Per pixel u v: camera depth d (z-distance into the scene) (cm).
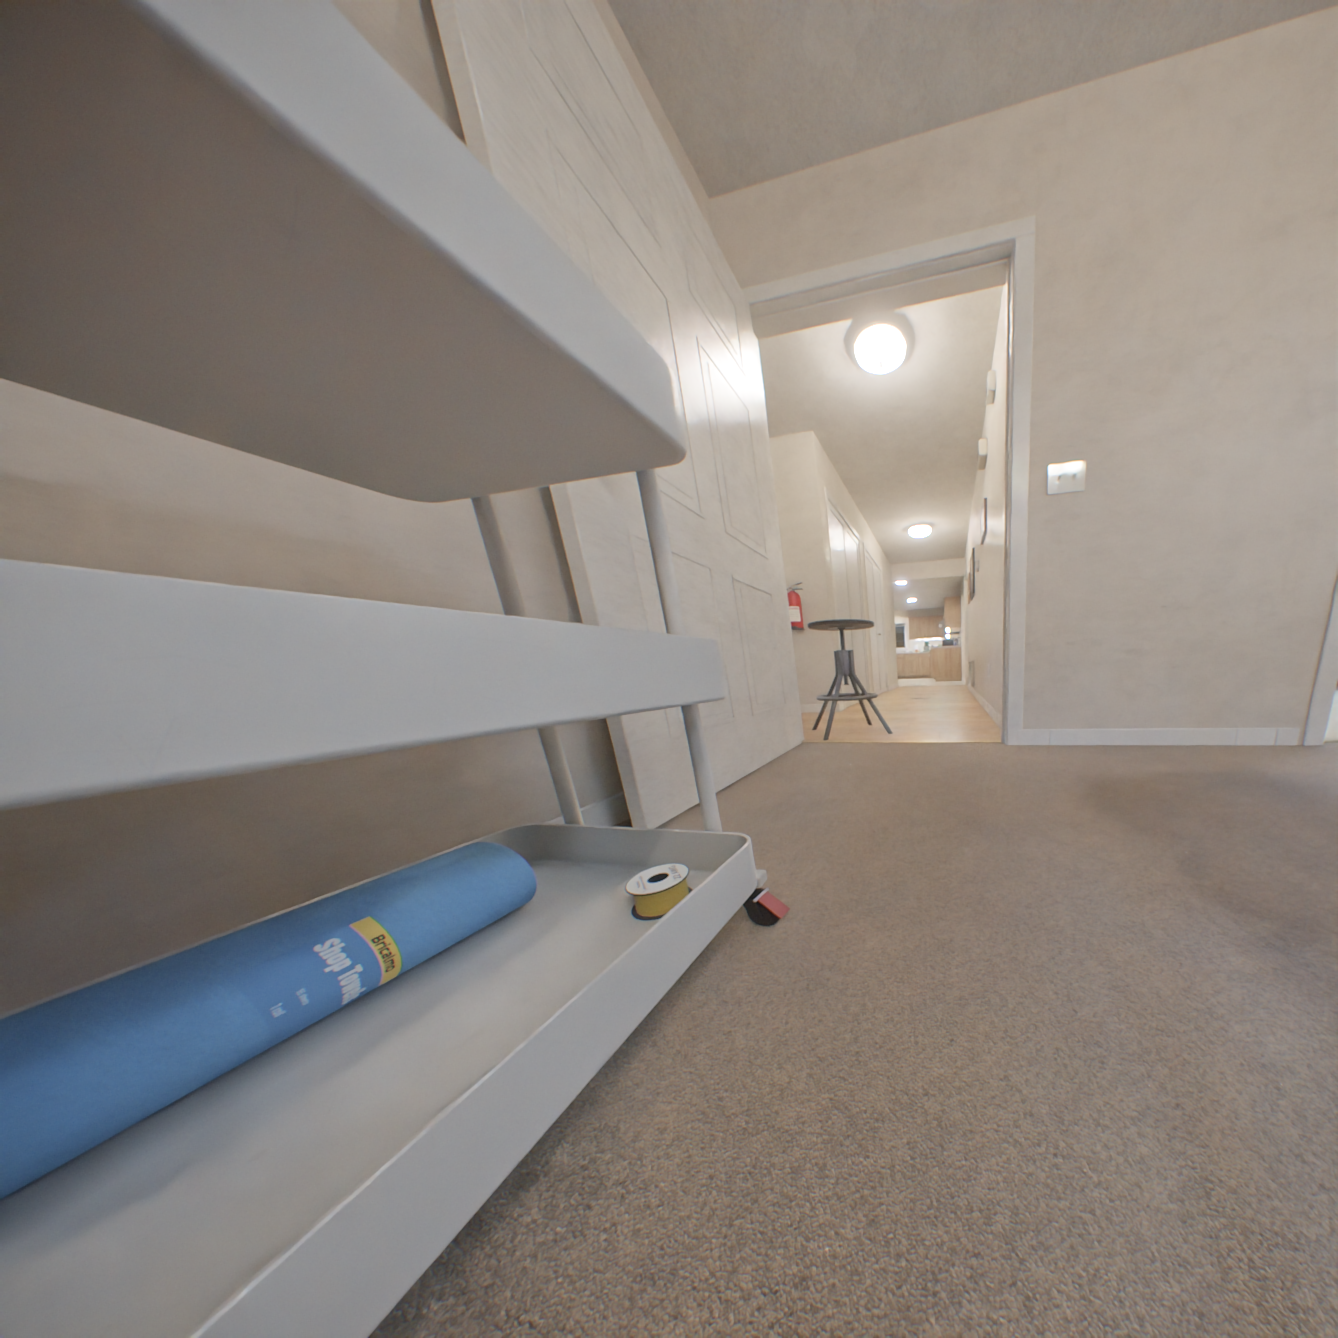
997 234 110.2
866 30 90.7
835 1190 23.1
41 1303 15.2
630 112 76.6
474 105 50.3
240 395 24.6
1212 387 110.6
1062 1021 33.4
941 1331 18.1
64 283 17.6
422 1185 15.6
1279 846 62.1
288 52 13.0
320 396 25.0
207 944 25.0
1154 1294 18.9
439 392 25.0
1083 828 71.6
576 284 23.1
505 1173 18.5
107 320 19.4
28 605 9.1
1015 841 67.4
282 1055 25.2
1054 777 103.7
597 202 67.9
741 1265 20.3
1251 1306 18.5
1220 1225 21.1
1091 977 37.9
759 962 41.6
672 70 95.6
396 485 36.4
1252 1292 18.9
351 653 14.1
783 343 176.3
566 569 73.7
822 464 259.6
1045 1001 35.4
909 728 195.5
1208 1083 28.1
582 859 49.4
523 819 65.4
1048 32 92.0
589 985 23.0
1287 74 93.7
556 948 34.3
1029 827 72.9
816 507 252.4
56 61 11.5
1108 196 104.8
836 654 183.8
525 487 37.7
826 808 87.0
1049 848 64.4
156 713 10.6
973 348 183.2
